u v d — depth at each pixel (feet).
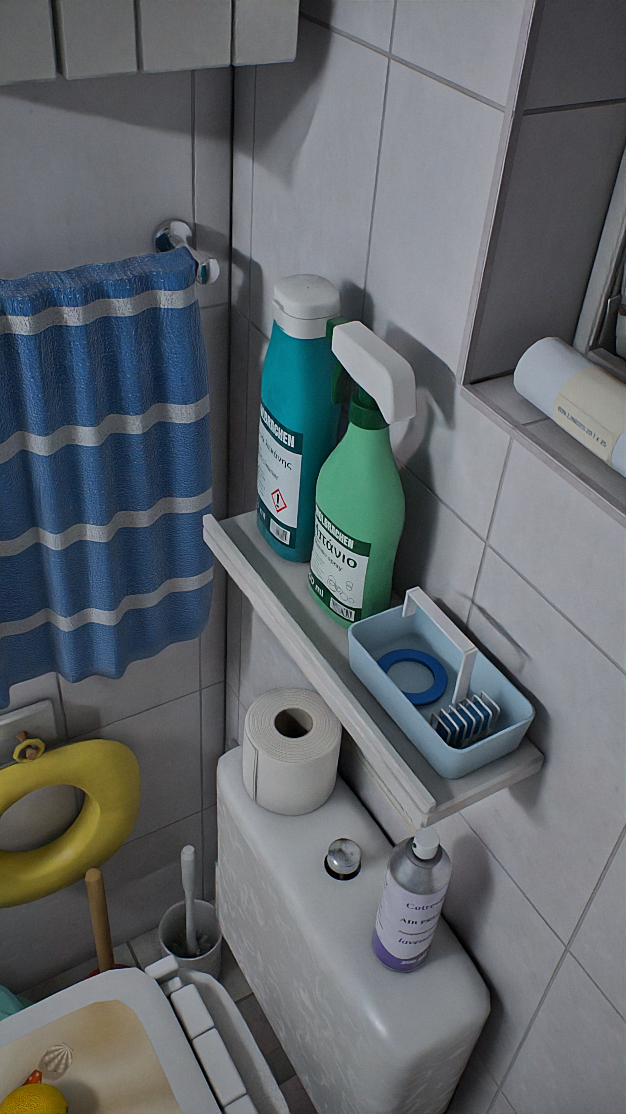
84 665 3.677
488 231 2.128
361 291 2.642
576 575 2.208
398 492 2.520
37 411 2.880
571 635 2.287
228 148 3.042
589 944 2.599
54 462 3.017
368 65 2.329
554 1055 2.940
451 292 2.305
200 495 3.423
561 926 2.696
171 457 3.282
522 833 2.732
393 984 3.078
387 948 3.040
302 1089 5.141
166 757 4.798
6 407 2.863
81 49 2.124
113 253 3.055
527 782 2.634
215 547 3.081
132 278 2.813
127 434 3.118
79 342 2.815
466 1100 3.619
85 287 2.751
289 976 3.608
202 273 2.945
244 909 3.896
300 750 3.357
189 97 2.883
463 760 2.348
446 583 2.697
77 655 3.612
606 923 2.503
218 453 3.780
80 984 4.093
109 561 3.356
